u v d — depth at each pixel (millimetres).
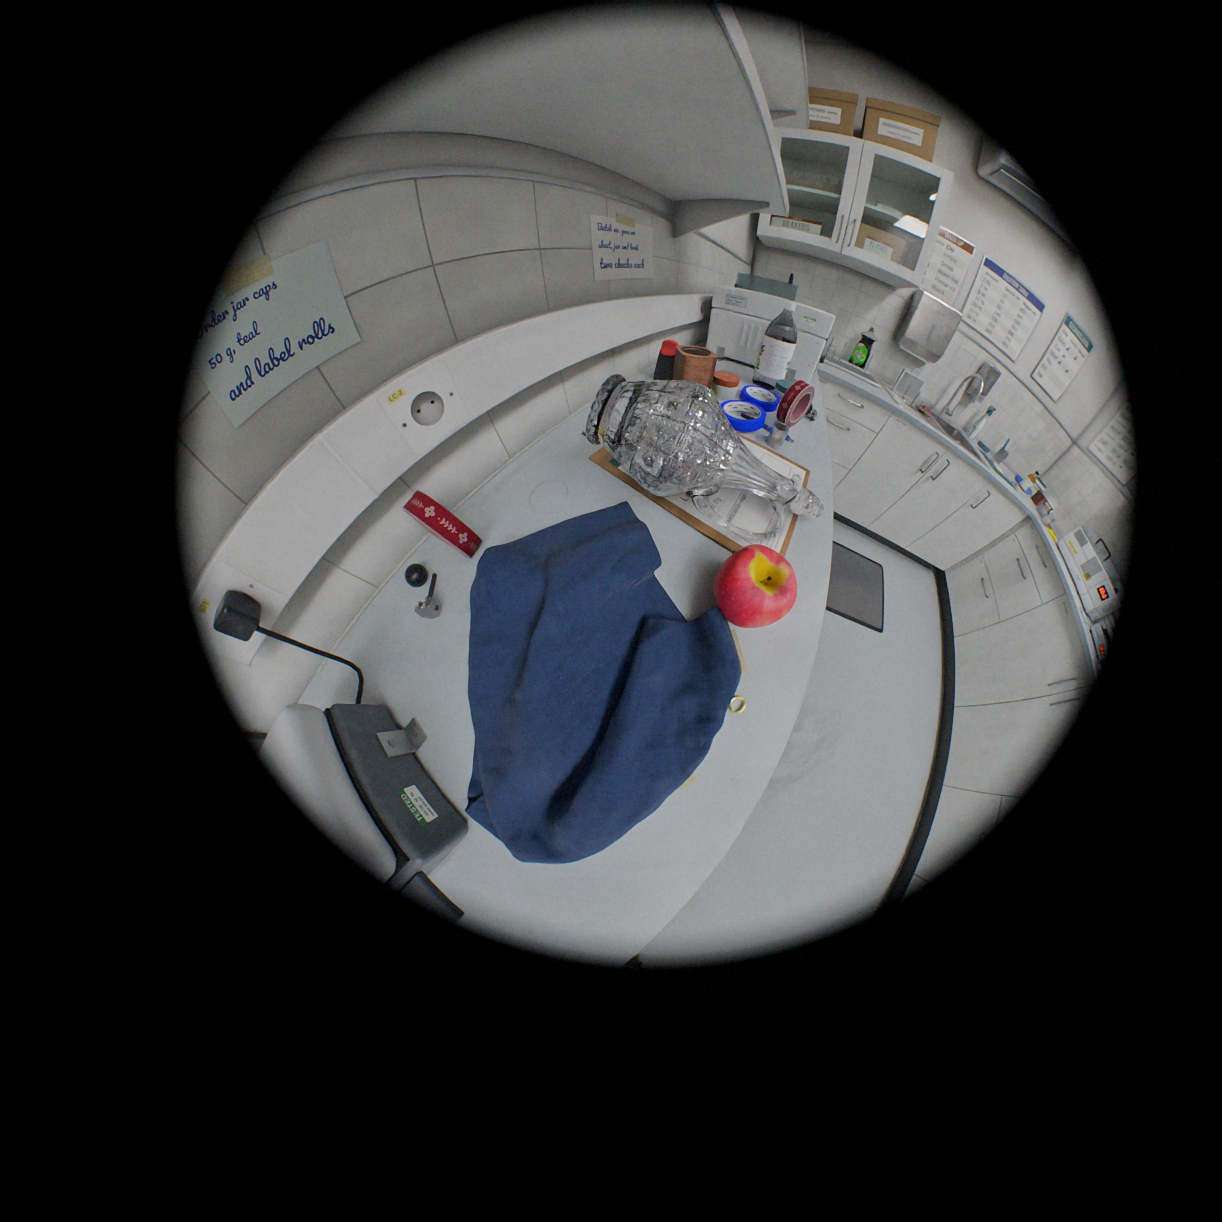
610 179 191
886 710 509
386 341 113
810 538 262
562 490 303
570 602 169
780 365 478
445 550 226
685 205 308
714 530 265
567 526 250
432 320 146
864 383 793
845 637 823
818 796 320
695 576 232
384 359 120
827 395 864
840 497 1146
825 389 853
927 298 481
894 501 923
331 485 90
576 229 216
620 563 203
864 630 827
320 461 77
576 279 275
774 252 868
